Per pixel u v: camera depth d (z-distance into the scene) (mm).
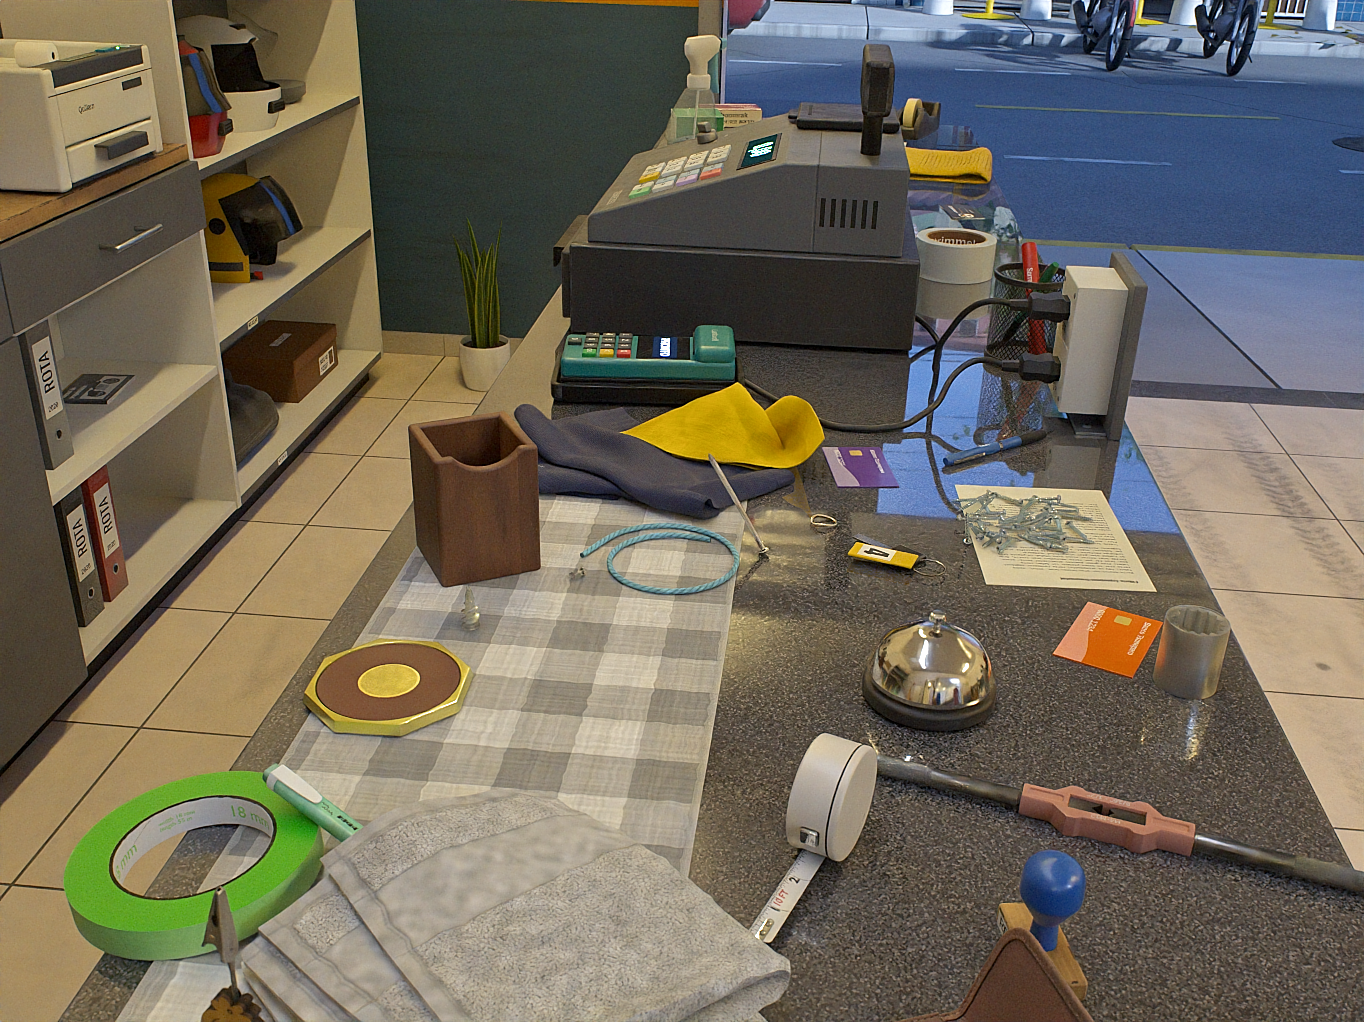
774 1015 613
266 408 3231
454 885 629
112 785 2207
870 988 629
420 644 876
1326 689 2560
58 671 2249
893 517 1088
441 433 982
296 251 3491
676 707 833
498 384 1342
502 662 875
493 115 3813
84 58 2230
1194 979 639
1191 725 831
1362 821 2202
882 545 1034
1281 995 631
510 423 981
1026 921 649
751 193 1402
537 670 867
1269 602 2864
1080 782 776
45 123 2134
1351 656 2672
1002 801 750
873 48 1417
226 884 651
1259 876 706
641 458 1135
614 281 1447
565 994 577
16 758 2262
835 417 1284
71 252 2202
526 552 977
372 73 3797
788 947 652
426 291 4069
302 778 760
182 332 2795
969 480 1158
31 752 2282
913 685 811
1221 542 3118
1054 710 842
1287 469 3515
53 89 2130
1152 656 904
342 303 3829
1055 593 980
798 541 1045
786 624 930
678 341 1335
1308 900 691
